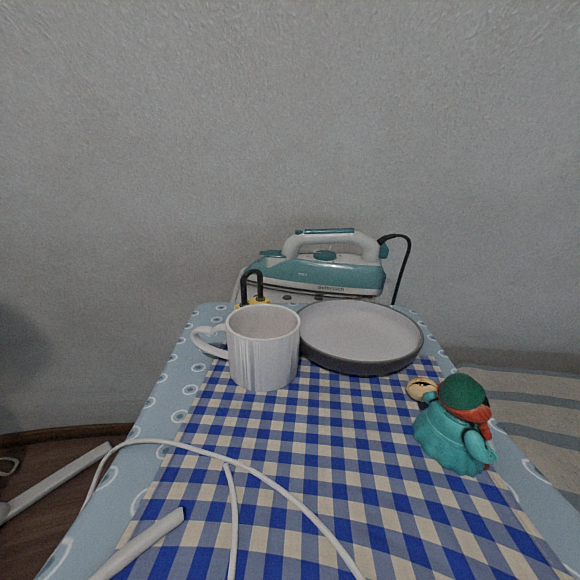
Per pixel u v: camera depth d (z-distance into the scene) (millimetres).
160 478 297
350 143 647
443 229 756
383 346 459
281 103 608
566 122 645
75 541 272
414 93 604
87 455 1142
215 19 558
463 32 573
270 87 596
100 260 804
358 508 280
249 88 597
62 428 1204
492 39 580
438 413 308
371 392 389
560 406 792
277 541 262
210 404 367
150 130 635
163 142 647
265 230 755
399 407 370
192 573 253
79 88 608
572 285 851
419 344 413
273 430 338
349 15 556
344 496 286
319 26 560
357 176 684
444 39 574
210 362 430
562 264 815
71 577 261
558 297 873
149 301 880
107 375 1058
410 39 571
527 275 833
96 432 1215
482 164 674
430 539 271
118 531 272
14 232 763
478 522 284
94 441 1212
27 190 707
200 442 325
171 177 685
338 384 399
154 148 653
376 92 601
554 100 626
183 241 772
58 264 811
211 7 553
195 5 553
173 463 307
